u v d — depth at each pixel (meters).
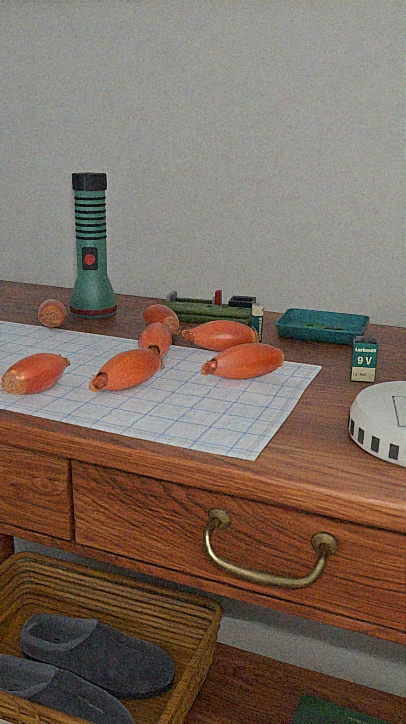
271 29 0.921
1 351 0.812
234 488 0.547
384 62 0.880
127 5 0.988
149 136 1.035
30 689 0.983
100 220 0.937
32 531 0.711
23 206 1.159
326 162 0.945
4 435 0.628
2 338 0.862
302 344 0.864
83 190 0.915
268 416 0.640
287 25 0.912
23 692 0.985
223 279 1.056
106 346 0.838
